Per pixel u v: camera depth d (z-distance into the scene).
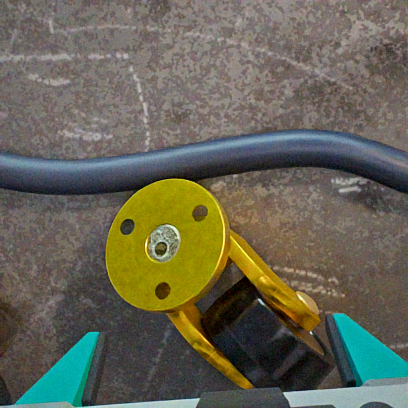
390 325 0.245
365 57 0.233
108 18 0.241
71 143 0.249
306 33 0.234
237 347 0.214
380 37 0.231
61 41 0.244
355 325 0.193
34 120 0.250
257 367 0.213
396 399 0.136
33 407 0.161
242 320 0.216
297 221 0.244
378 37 0.231
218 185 0.245
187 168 0.235
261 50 0.237
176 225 0.223
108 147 0.248
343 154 0.228
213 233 0.216
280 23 0.234
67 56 0.245
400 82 0.233
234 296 0.223
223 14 0.236
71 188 0.241
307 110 0.238
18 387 0.266
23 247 0.257
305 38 0.234
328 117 0.237
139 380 0.259
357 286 0.244
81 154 0.249
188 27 0.238
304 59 0.235
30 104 0.249
